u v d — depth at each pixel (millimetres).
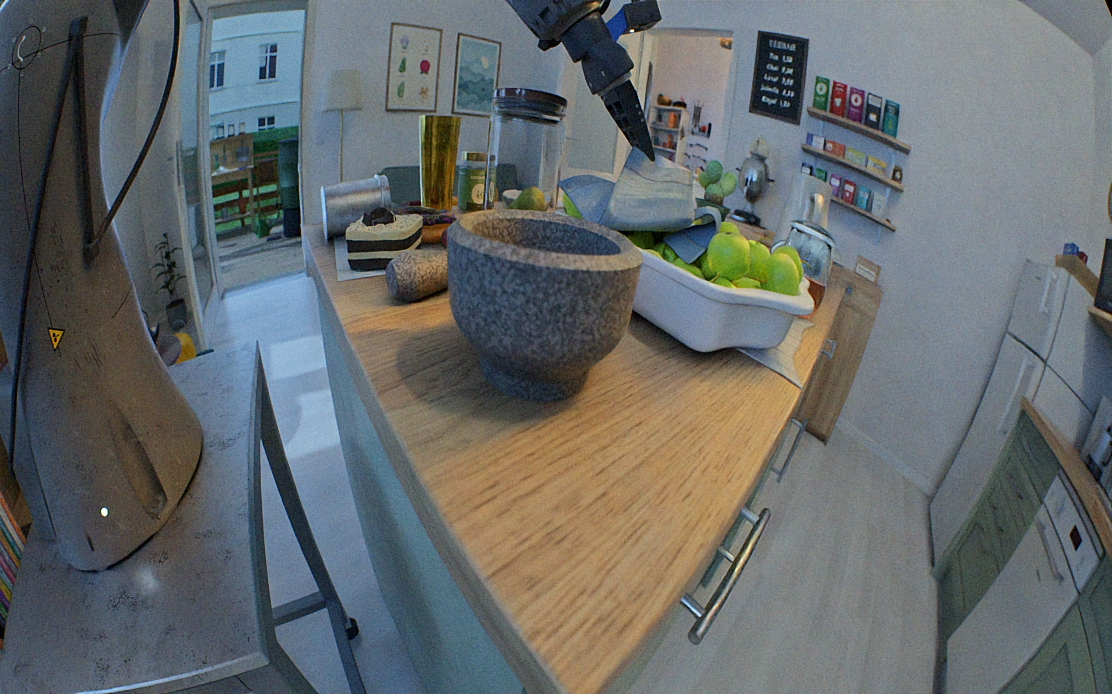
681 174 378
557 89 2257
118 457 161
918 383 1494
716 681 829
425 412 195
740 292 256
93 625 95
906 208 1369
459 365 237
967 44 637
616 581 129
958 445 1261
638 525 152
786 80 1758
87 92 72
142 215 1571
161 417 220
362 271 359
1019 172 606
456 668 323
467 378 226
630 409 222
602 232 238
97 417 142
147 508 193
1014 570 376
